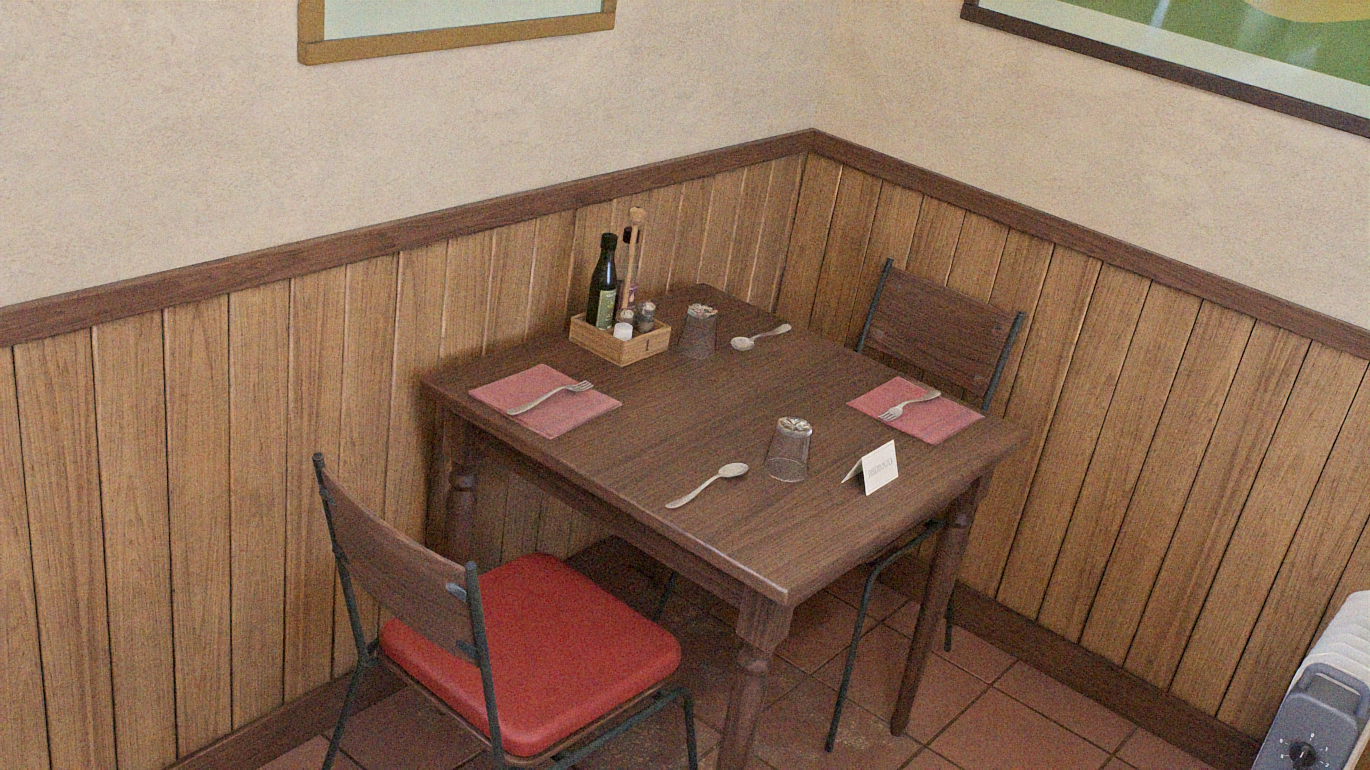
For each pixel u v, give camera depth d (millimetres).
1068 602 3036
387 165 2141
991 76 2796
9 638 1946
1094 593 2989
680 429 2308
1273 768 2238
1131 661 2978
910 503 2209
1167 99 2585
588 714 2091
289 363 2154
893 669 3042
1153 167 2639
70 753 2125
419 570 1809
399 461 2455
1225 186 2564
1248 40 2453
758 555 2002
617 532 2194
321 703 2541
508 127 2321
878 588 3320
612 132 2546
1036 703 3015
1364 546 2593
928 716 2915
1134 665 2976
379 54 2008
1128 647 2975
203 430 2070
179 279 1899
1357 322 2485
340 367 2242
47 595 1968
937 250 2991
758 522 2084
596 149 2530
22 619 1950
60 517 1930
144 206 1831
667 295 2814
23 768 2064
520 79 2296
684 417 2349
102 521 1998
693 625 3069
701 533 2031
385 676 2663
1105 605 2980
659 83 2597
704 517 2072
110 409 1923
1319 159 2447
